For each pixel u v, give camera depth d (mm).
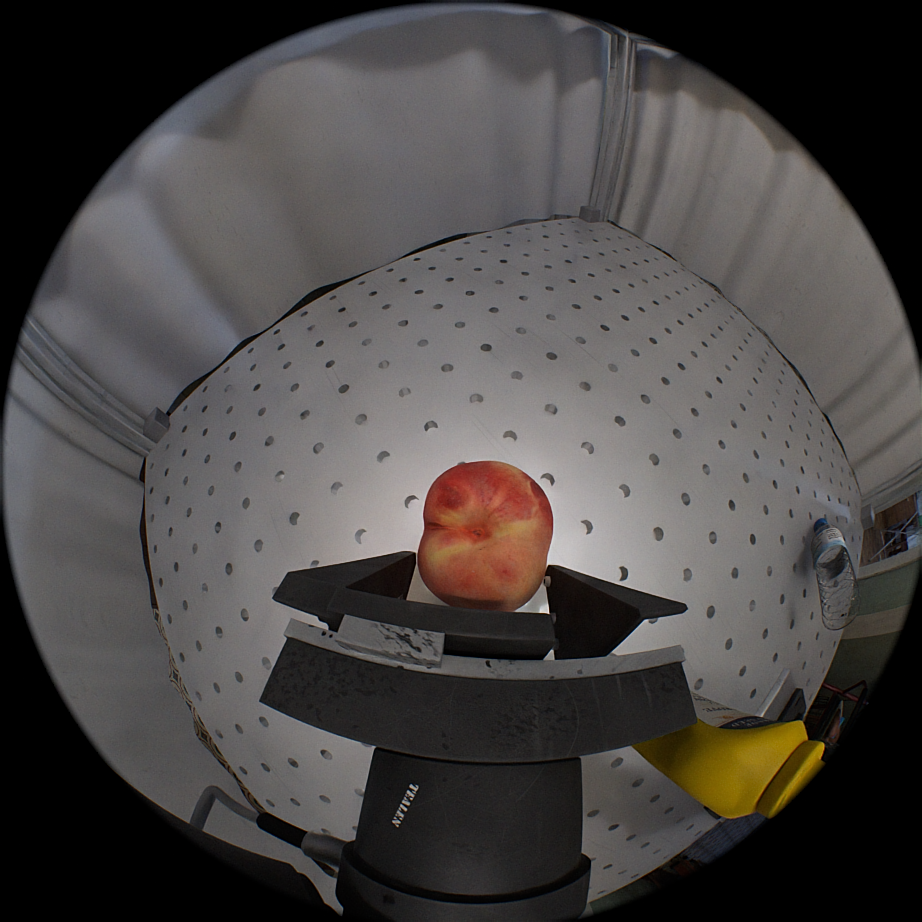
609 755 128
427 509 156
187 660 157
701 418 243
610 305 316
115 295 106
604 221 467
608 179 348
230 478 240
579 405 252
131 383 211
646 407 250
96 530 128
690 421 242
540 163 322
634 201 382
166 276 162
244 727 136
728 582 176
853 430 175
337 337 308
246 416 271
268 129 95
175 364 267
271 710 150
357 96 109
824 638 105
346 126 146
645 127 188
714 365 276
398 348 291
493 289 330
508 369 272
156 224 95
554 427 244
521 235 409
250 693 154
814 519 179
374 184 250
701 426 240
